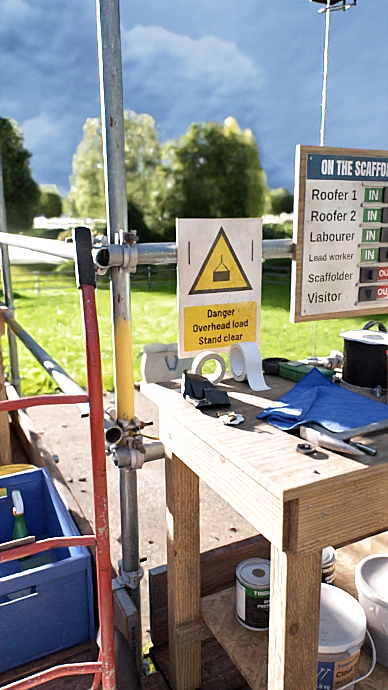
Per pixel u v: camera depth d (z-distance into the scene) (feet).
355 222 4.807
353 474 2.588
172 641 4.319
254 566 4.276
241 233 4.357
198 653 4.389
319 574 2.796
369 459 2.710
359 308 5.033
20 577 4.471
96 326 3.029
